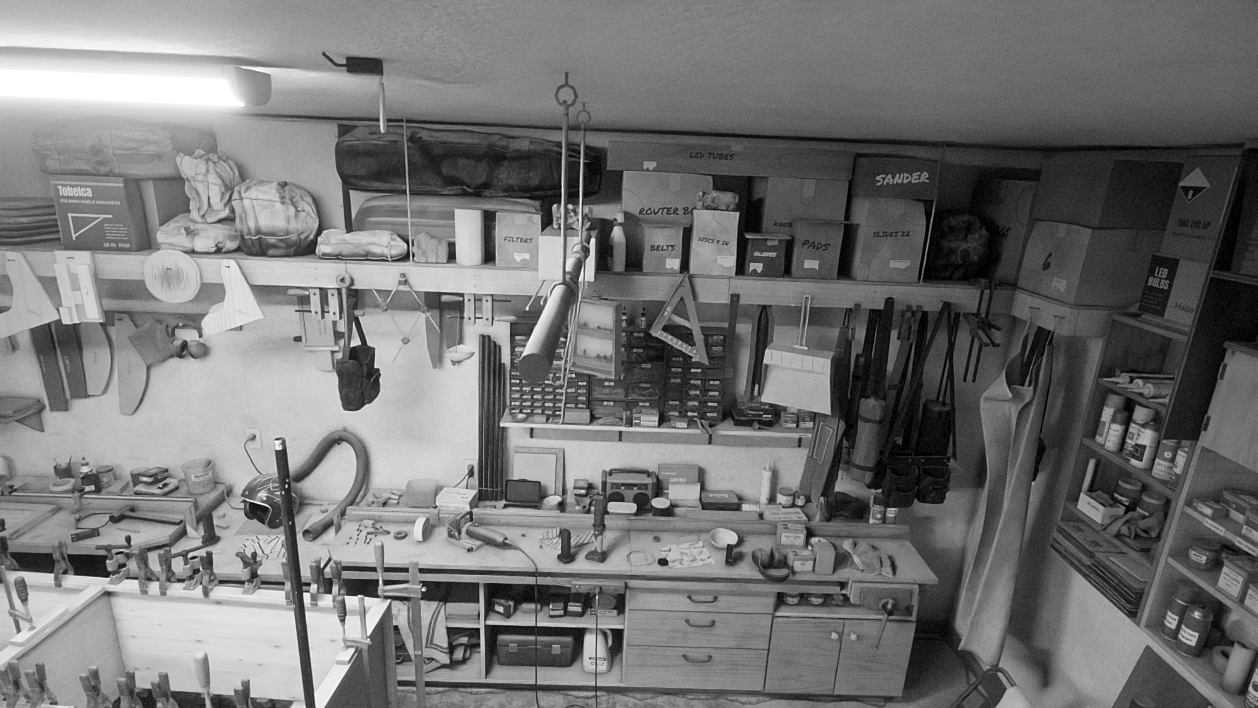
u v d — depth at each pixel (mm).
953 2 515
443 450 3746
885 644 3381
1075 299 2536
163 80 1045
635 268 2958
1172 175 2415
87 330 3487
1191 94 982
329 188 3007
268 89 1138
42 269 2829
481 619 3342
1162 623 2317
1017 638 3421
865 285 2876
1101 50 679
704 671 3421
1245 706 1975
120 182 2737
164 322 3499
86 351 3518
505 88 1335
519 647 3508
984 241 2938
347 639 2094
